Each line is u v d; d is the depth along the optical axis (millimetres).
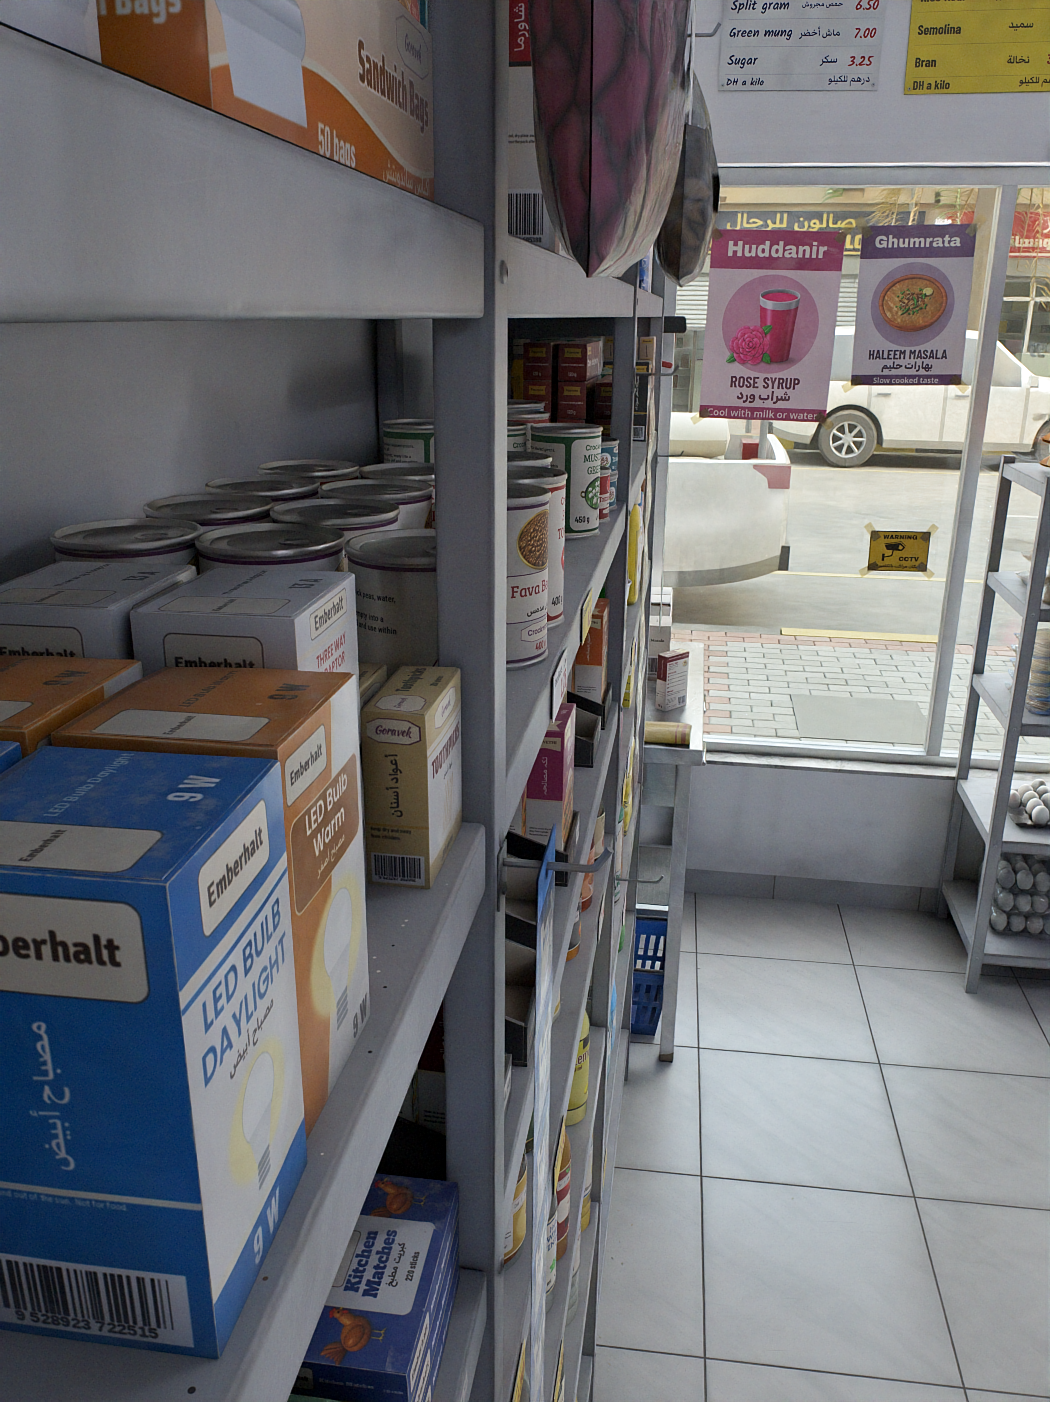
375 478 773
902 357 3081
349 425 1283
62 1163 227
